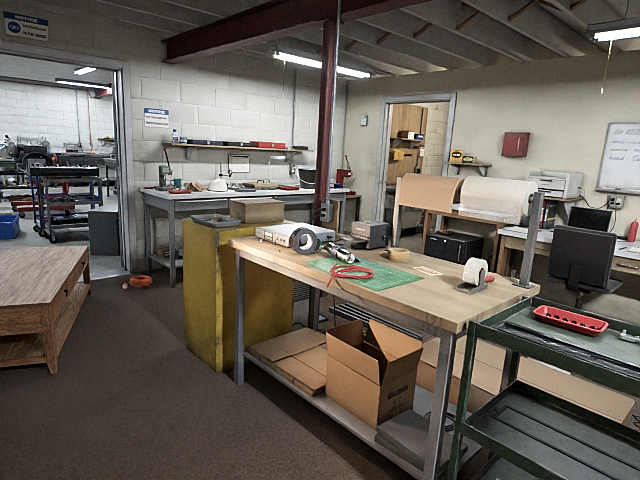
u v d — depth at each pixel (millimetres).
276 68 5114
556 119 4046
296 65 5304
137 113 4140
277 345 2482
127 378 2479
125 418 2125
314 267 1838
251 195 4403
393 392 1858
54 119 11209
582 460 1283
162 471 1799
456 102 4780
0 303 2335
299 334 2649
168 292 3912
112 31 3854
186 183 4201
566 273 3355
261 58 4950
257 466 1857
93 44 3775
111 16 3452
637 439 1384
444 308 1435
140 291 3898
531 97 4189
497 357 2568
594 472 1240
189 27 3895
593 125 3828
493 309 1483
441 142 7858
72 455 1861
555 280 3471
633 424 2308
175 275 4033
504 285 1733
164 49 4192
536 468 1211
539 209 1657
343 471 1856
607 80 3714
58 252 3401
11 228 5519
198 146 4638
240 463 1869
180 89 4381
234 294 2563
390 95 5437
